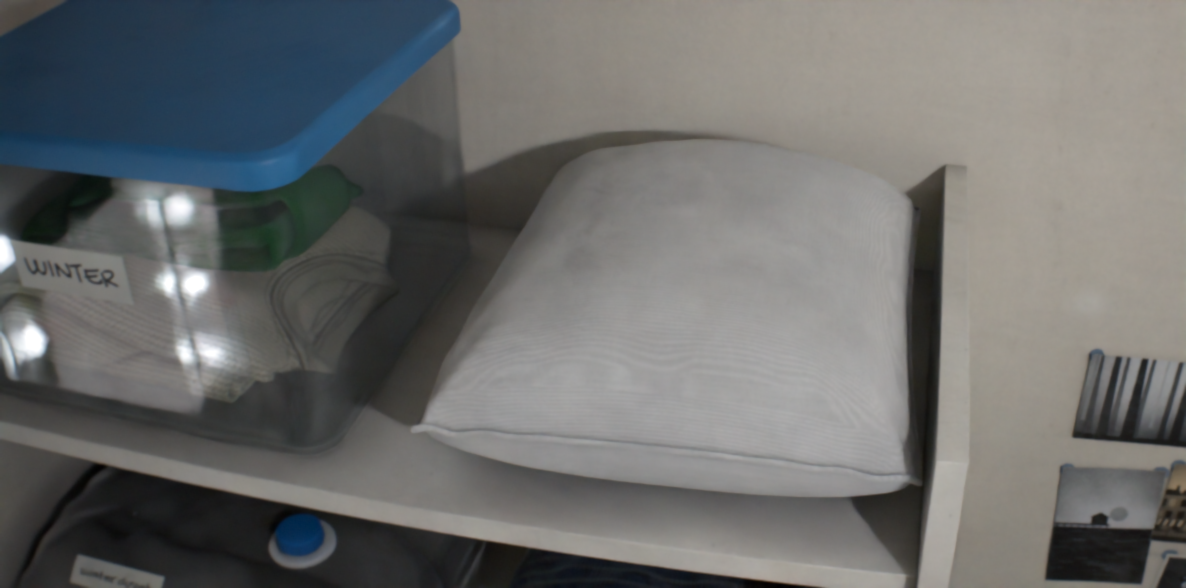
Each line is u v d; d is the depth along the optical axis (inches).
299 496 28.56
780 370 26.61
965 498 44.29
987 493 44.06
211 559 36.07
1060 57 36.11
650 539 27.79
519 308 27.63
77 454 29.28
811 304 27.82
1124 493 43.25
